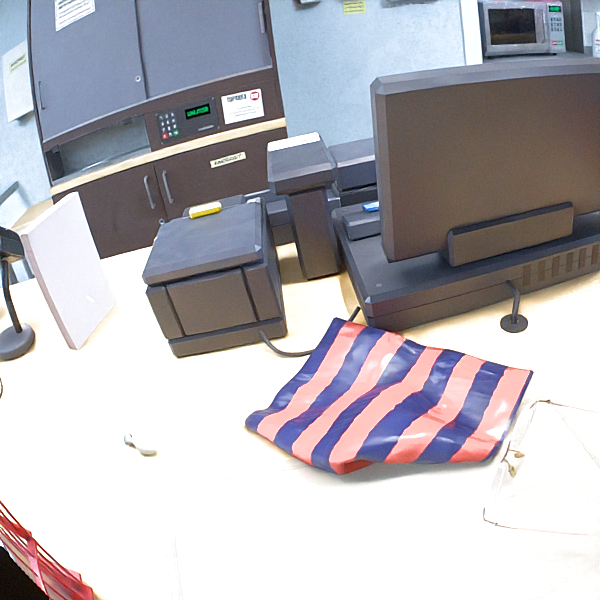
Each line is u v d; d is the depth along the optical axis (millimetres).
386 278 516
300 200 576
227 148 1645
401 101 392
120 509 284
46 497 260
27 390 409
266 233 558
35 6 1094
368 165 716
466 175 463
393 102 390
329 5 1871
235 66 1568
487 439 359
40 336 525
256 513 307
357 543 283
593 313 503
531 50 2467
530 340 480
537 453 346
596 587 214
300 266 666
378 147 421
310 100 2033
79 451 339
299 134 2083
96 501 283
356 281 527
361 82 2068
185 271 453
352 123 2137
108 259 747
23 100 1436
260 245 479
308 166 558
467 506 308
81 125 1412
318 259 616
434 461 339
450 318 530
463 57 2152
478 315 529
